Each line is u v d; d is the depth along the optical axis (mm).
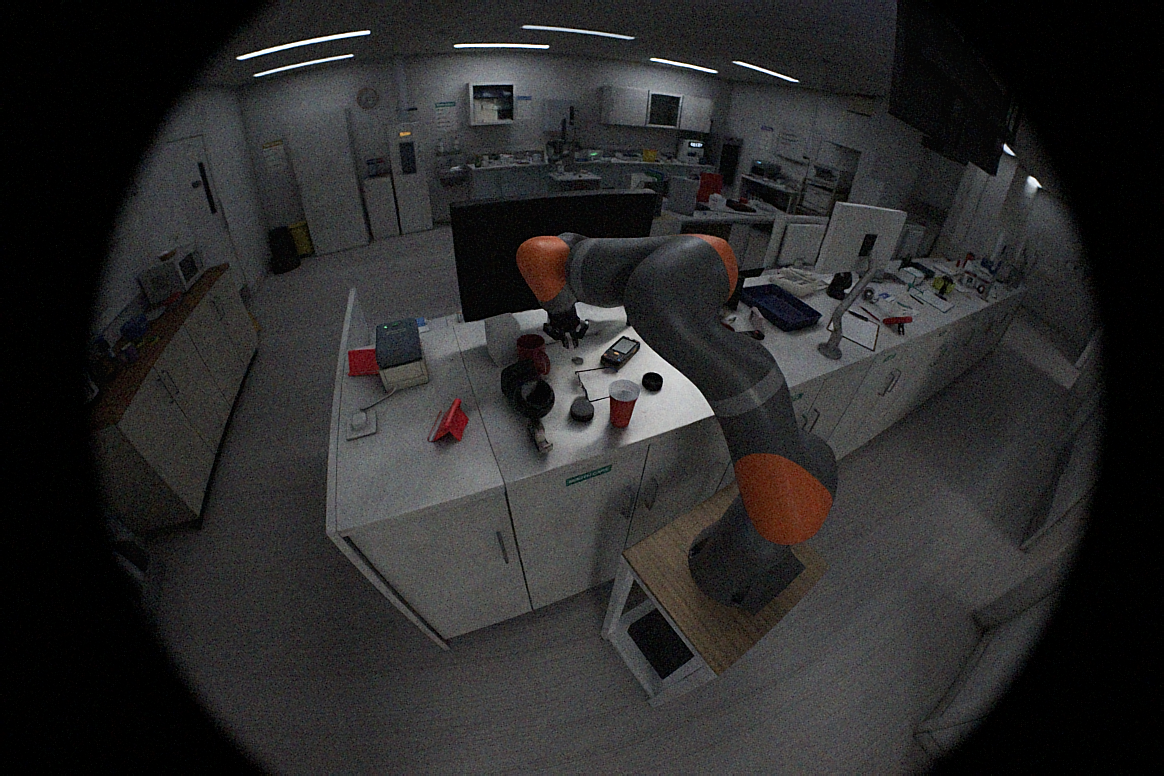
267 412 2313
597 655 1411
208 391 1889
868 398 1732
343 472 811
